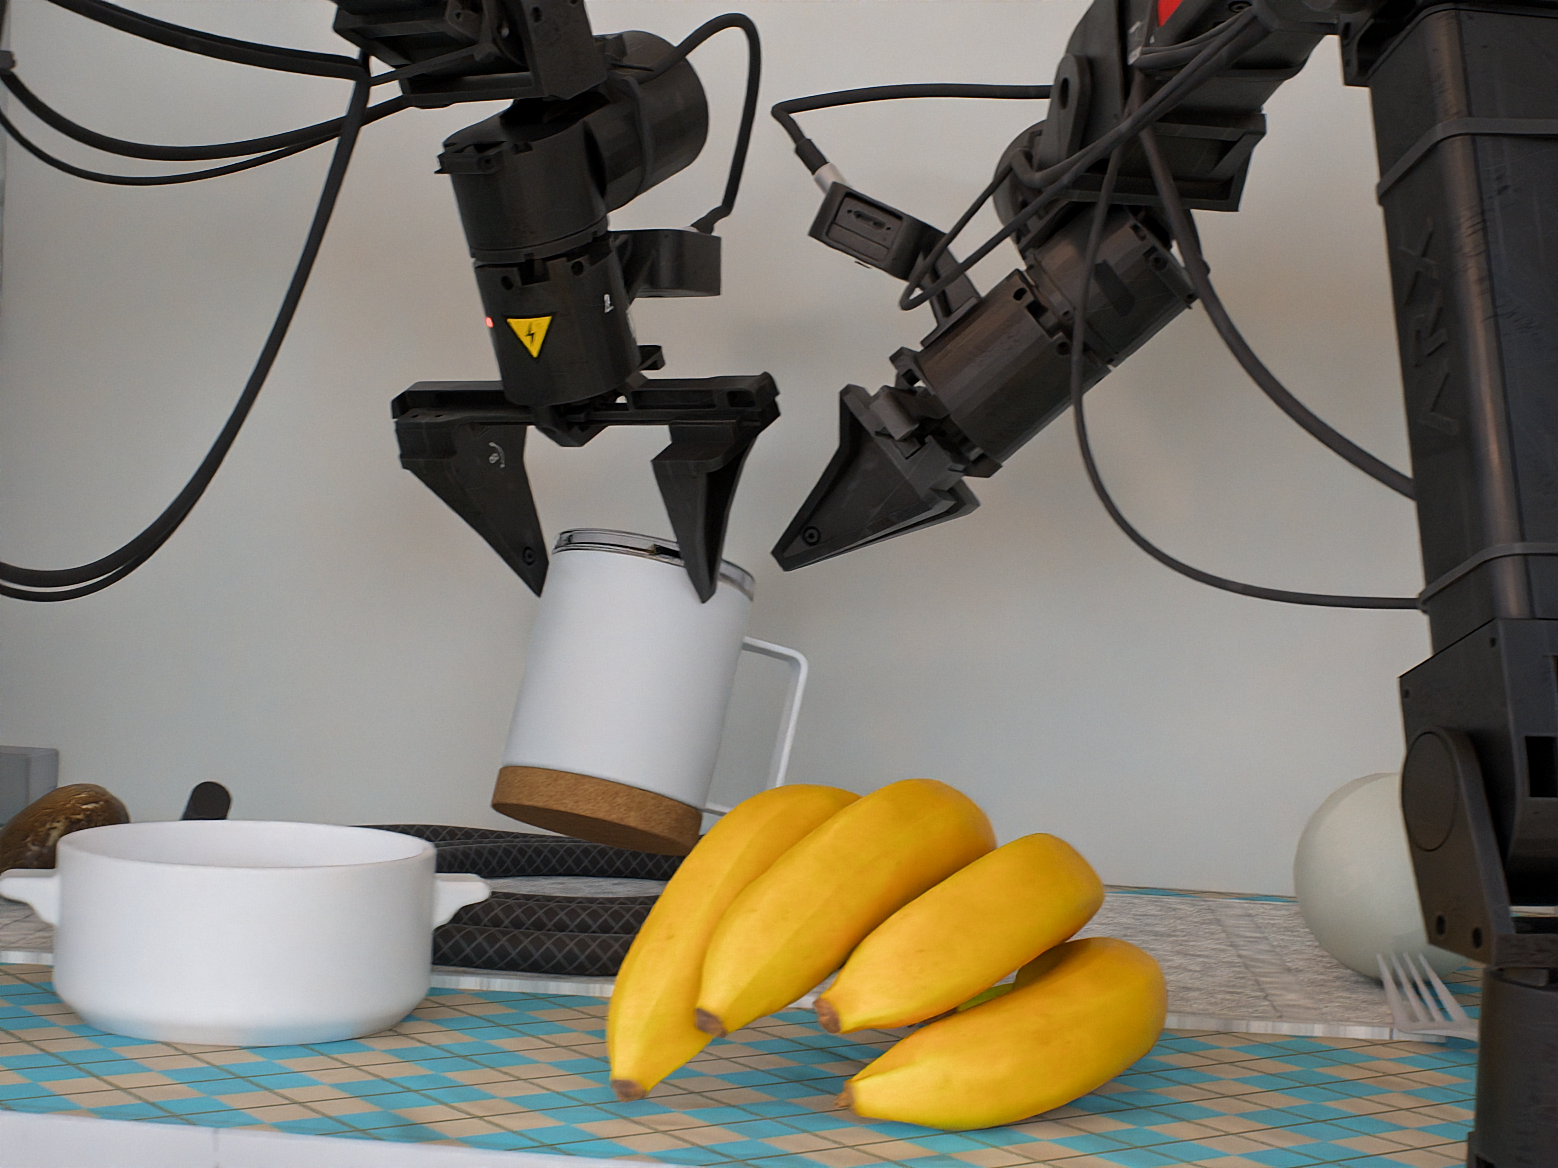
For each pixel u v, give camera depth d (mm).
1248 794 1272
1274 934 1124
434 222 1326
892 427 1028
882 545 1296
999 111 1283
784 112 1129
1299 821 1268
